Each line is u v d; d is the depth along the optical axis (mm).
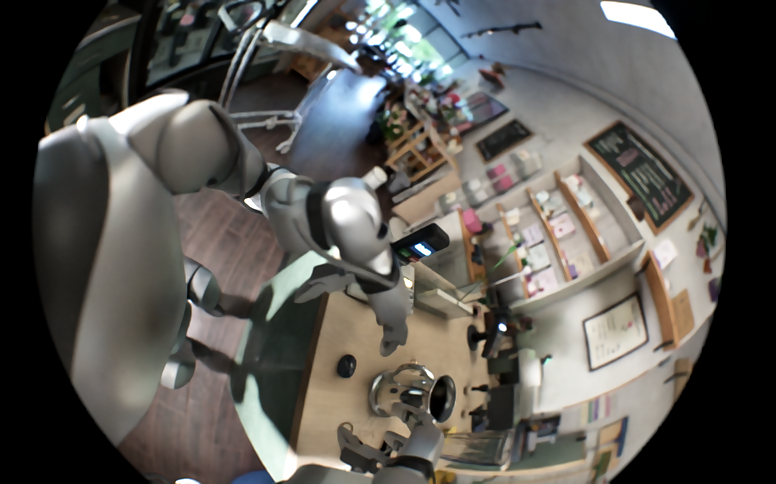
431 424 147
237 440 411
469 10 2246
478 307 695
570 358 612
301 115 1932
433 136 1943
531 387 508
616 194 639
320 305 329
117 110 288
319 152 1890
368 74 4510
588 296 722
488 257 1486
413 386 246
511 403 423
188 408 352
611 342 437
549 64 1585
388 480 60
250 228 1107
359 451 109
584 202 877
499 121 2298
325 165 1872
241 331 803
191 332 599
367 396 268
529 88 2079
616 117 816
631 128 646
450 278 1284
